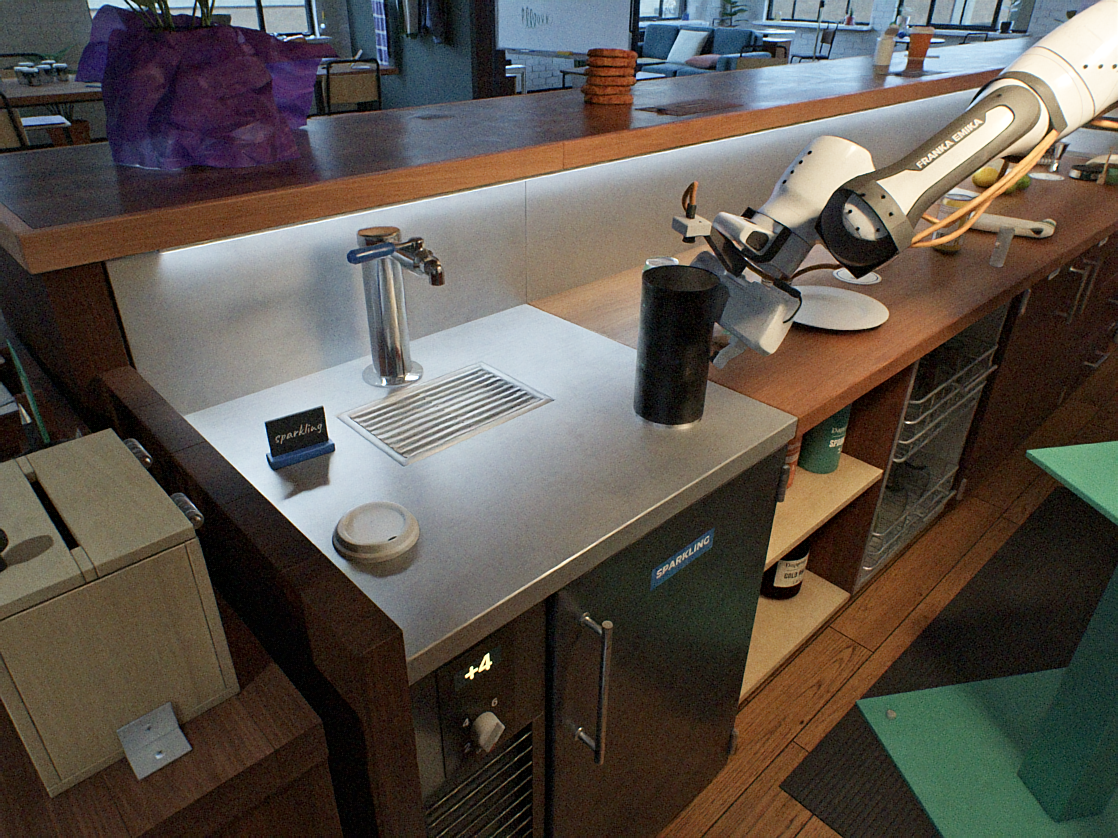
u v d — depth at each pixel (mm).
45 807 507
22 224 884
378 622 599
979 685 1660
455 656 767
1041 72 863
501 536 850
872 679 1692
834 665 1726
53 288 898
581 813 1089
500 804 1002
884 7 9784
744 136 1732
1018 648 1767
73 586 469
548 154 1326
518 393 1141
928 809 1411
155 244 945
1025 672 1706
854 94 1949
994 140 845
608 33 5207
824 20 10458
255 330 1100
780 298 965
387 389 1148
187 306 1022
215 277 1033
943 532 2144
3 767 532
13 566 472
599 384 1168
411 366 1188
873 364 1237
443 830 882
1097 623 1264
